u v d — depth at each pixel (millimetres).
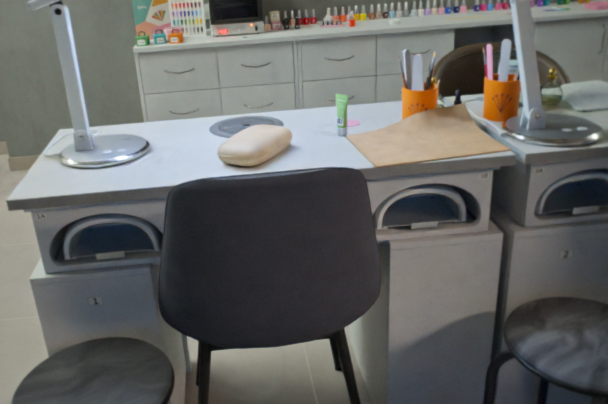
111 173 1313
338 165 1272
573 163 1319
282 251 1108
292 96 3242
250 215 1060
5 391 1875
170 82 3159
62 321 1345
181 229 1098
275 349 1981
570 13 3216
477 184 1319
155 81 3150
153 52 3093
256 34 3226
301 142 1424
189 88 3179
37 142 3678
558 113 1506
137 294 1335
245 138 1307
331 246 1128
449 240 1349
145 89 3162
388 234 1350
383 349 1498
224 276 1137
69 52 1332
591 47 3279
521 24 1267
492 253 1372
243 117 1635
